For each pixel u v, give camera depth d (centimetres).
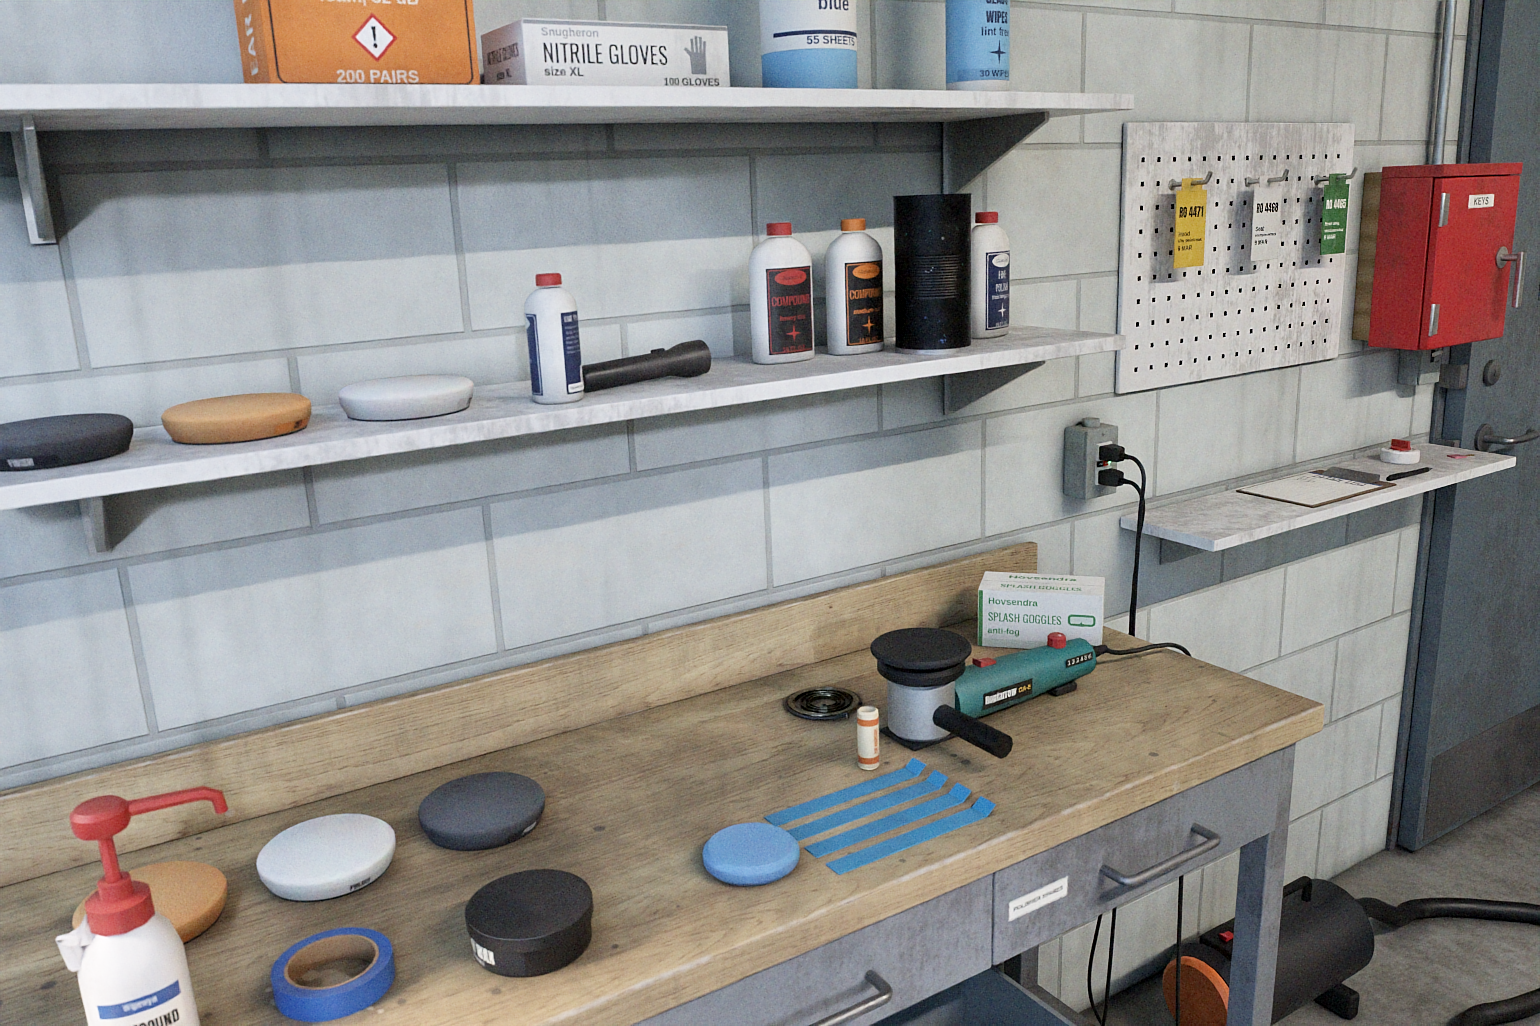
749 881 119.3
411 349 139.3
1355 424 243.6
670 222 153.6
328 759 140.7
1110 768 141.1
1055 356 160.7
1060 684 161.4
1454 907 256.6
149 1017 93.6
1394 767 280.1
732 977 111.0
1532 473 276.2
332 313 133.9
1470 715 283.3
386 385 126.3
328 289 133.1
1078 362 197.6
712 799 137.9
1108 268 197.0
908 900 121.4
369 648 143.8
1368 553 255.8
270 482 133.9
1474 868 275.9
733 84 154.4
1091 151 189.9
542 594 154.5
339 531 139.1
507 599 152.0
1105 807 135.3
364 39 112.3
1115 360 202.2
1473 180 221.0
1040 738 149.6
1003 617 178.4
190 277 125.5
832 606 176.4
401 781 145.2
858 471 177.8
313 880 119.1
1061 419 198.2
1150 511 212.9
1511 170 227.2
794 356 152.1
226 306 127.9
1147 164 195.4
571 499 154.0
